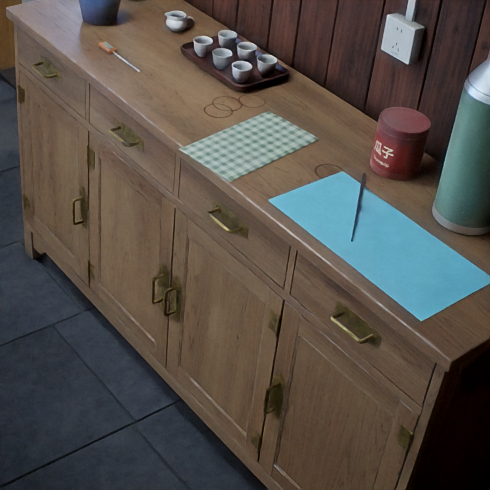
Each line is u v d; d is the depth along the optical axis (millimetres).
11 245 3063
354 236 1823
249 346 2114
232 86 2243
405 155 1961
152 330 2482
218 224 1973
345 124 2172
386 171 1994
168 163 2125
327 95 2277
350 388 1859
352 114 2213
